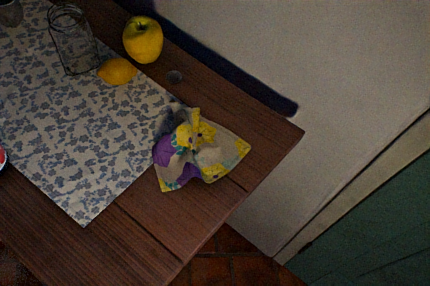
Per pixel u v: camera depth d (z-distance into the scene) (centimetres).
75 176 62.1
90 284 54.5
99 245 57.0
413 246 83.1
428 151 63.3
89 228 58.2
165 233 57.7
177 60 73.0
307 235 107.8
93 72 71.7
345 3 55.3
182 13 79.6
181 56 73.4
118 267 55.5
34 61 72.9
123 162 63.2
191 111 66.7
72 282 54.6
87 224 58.5
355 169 76.1
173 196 60.5
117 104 68.5
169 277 54.8
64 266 55.7
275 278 134.5
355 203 83.6
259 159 63.3
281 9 62.5
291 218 106.5
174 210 59.4
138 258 56.0
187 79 71.0
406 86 57.5
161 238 57.4
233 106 68.1
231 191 60.7
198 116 65.9
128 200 60.2
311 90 69.4
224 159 63.2
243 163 63.0
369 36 56.0
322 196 89.3
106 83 70.6
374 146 68.7
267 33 67.6
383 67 57.7
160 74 71.5
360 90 62.7
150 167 62.9
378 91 60.7
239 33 72.1
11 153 64.1
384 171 71.7
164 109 67.9
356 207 84.4
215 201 60.0
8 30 76.2
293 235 114.9
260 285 133.3
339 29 58.2
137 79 71.0
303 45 64.1
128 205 59.8
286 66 69.6
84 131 66.0
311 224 102.1
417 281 89.9
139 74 71.5
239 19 69.9
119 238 57.4
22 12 74.7
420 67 54.6
